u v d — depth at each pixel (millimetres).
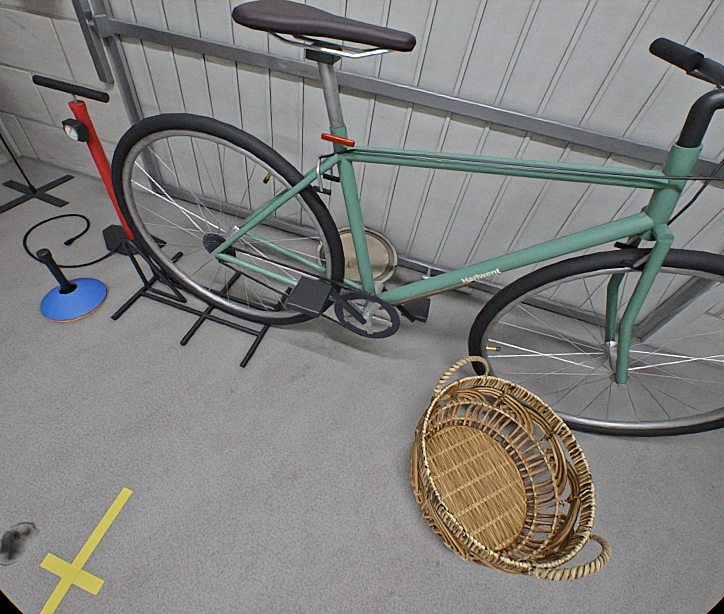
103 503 782
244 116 1247
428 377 1121
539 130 978
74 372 981
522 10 840
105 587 686
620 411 1122
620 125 936
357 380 1082
